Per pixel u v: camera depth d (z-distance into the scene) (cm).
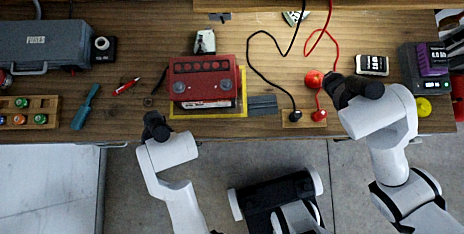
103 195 162.9
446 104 85.0
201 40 86.3
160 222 162.5
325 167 169.3
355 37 89.5
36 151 109.9
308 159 170.3
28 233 104.5
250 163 169.7
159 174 168.2
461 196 165.9
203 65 70.0
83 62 82.0
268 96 84.8
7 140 82.4
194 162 169.7
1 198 92.8
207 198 165.4
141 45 88.8
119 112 84.2
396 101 42.6
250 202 141.1
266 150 171.4
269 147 171.7
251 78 86.6
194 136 82.8
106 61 86.5
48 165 116.8
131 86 85.9
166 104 84.8
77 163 138.5
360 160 170.2
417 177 54.5
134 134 82.9
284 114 82.6
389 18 91.0
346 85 50.2
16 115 79.6
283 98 85.3
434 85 80.9
